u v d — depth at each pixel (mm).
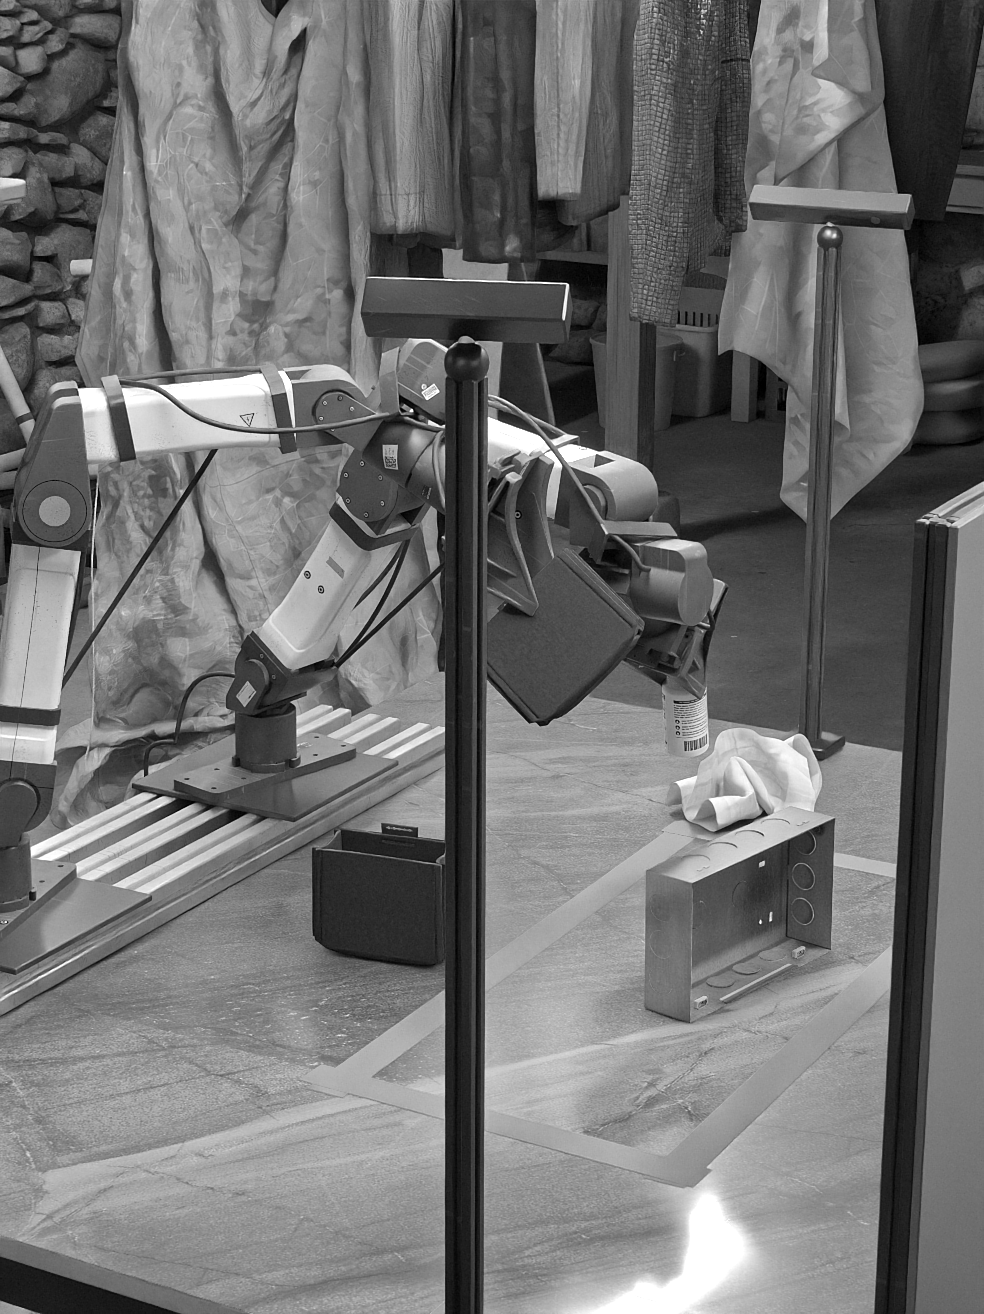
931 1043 1621
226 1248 2021
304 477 4597
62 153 7468
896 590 6368
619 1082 2285
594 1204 2087
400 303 1686
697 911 2458
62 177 7389
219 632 4531
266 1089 2270
